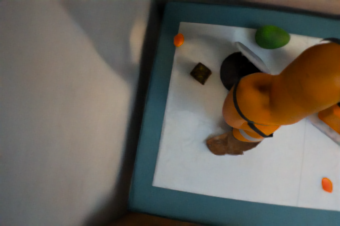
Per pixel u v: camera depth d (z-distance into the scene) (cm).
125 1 63.7
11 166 32.3
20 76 32.3
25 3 30.7
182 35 77.4
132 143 86.0
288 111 36.0
